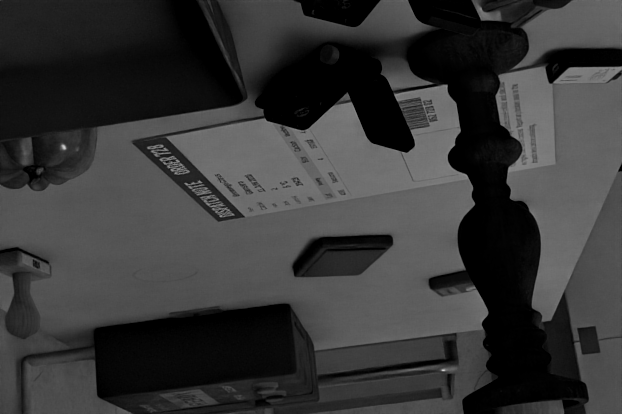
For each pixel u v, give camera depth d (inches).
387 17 26.22
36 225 37.95
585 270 149.60
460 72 27.60
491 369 25.75
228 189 36.27
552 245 47.73
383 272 49.08
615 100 32.70
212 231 40.71
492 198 26.62
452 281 50.29
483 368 151.35
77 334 54.28
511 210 26.11
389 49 27.86
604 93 32.10
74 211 36.99
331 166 35.23
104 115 25.98
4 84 26.38
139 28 25.19
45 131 26.09
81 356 54.67
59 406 60.72
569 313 148.23
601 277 149.08
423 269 49.32
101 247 41.14
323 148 33.66
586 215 43.90
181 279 46.61
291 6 25.22
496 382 25.09
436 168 36.47
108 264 43.35
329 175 36.02
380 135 25.89
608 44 28.95
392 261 47.45
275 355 51.84
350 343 63.79
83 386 65.52
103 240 40.35
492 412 26.56
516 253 25.80
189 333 52.61
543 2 25.74
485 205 26.38
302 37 26.73
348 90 26.60
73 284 45.57
